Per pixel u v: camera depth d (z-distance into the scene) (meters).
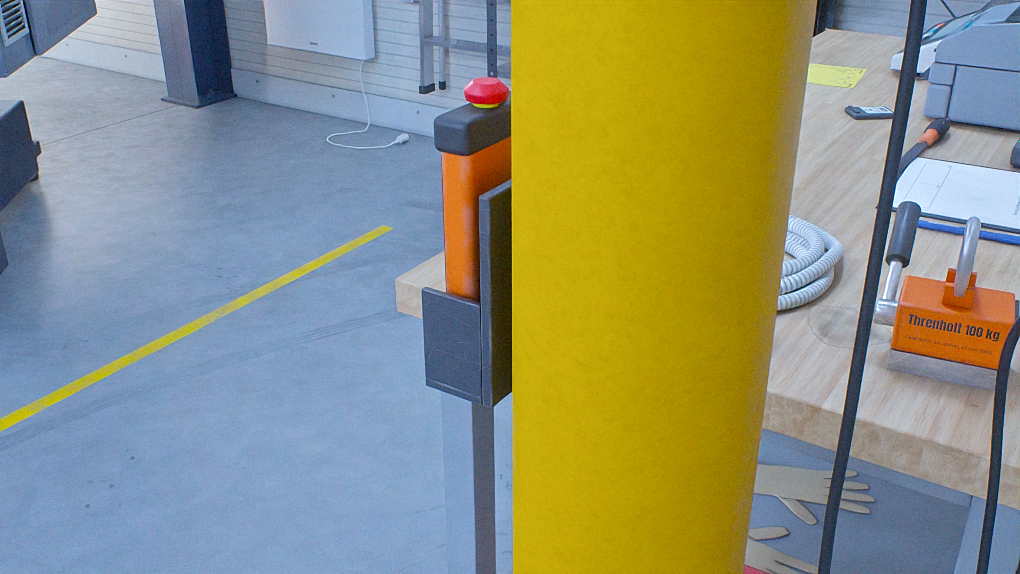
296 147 4.314
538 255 0.519
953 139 1.486
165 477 2.226
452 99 4.315
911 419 0.821
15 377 2.611
